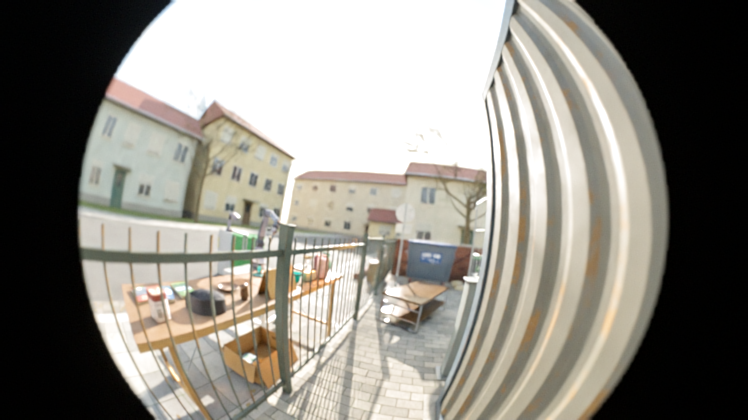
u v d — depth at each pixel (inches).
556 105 11.25
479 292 35.10
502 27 15.72
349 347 66.05
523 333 15.11
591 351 3.97
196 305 20.91
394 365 56.27
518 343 15.24
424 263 178.14
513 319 19.58
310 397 33.89
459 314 52.66
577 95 7.41
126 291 9.50
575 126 9.04
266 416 21.33
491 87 32.28
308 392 35.79
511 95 23.51
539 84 13.86
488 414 12.60
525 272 19.98
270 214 68.59
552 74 9.74
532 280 16.95
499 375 15.72
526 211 22.07
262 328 53.83
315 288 56.76
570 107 8.99
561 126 11.41
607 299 4.65
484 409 13.82
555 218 14.66
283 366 33.37
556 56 7.69
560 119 11.27
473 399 19.27
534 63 12.38
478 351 27.15
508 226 28.16
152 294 11.84
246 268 73.60
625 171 3.52
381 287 166.75
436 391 40.46
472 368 26.29
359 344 69.56
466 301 50.08
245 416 16.50
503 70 23.82
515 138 24.18
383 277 173.53
